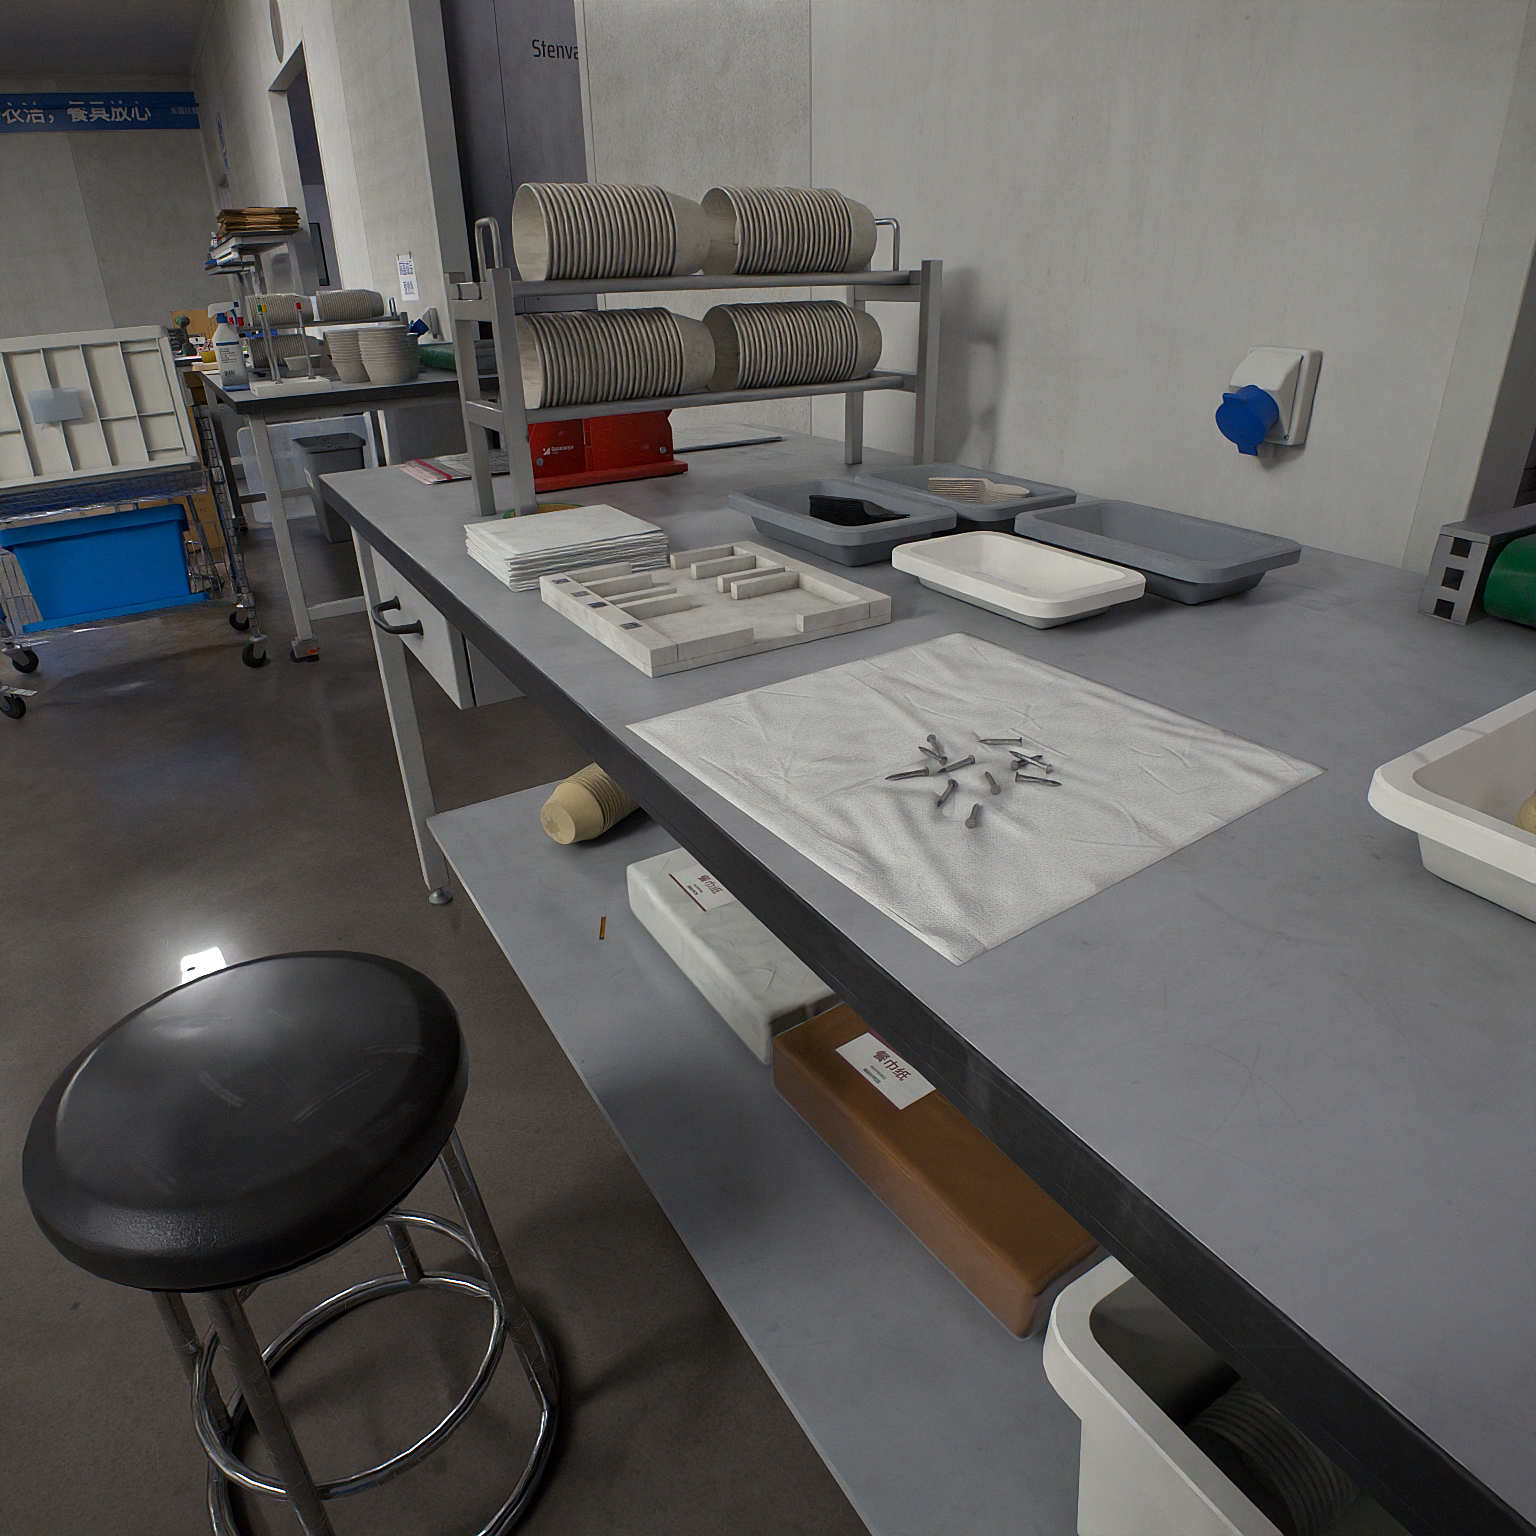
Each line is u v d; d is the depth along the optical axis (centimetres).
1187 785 54.0
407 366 285.3
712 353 114.4
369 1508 90.6
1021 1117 34.6
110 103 854.4
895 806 52.6
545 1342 104.3
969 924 43.1
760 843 49.6
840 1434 79.5
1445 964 39.6
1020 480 108.8
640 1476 93.5
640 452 138.3
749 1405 99.7
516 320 106.8
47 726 262.7
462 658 113.0
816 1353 86.0
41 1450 94.4
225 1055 74.5
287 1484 73.0
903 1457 77.6
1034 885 45.7
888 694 66.3
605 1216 121.2
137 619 302.6
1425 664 69.6
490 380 293.9
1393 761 45.3
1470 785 47.0
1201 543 90.2
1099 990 39.0
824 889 45.8
